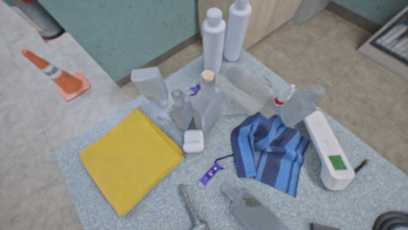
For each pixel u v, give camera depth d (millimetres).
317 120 355
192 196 324
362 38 1708
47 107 1447
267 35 1760
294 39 1725
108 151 355
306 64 1581
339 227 297
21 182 1185
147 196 326
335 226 298
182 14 1380
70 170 351
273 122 366
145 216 312
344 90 1447
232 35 385
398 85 1455
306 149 357
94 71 1607
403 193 318
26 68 1645
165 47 1521
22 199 1138
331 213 307
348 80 1491
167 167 339
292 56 1627
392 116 1332
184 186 332
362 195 318
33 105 1459
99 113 1409
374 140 1253
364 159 344
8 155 1272
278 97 379
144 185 326
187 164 351
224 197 322
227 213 311
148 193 328
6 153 1279
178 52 1687
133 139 367
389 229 290
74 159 361
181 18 1403
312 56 1621
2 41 1821
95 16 977
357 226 297
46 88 1535
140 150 356
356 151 354
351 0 1700
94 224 308
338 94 1431
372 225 297
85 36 1019
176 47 1615
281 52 1654
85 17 948
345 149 356
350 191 321
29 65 1661
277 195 321
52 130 1353
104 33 1080
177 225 304
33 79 1583
